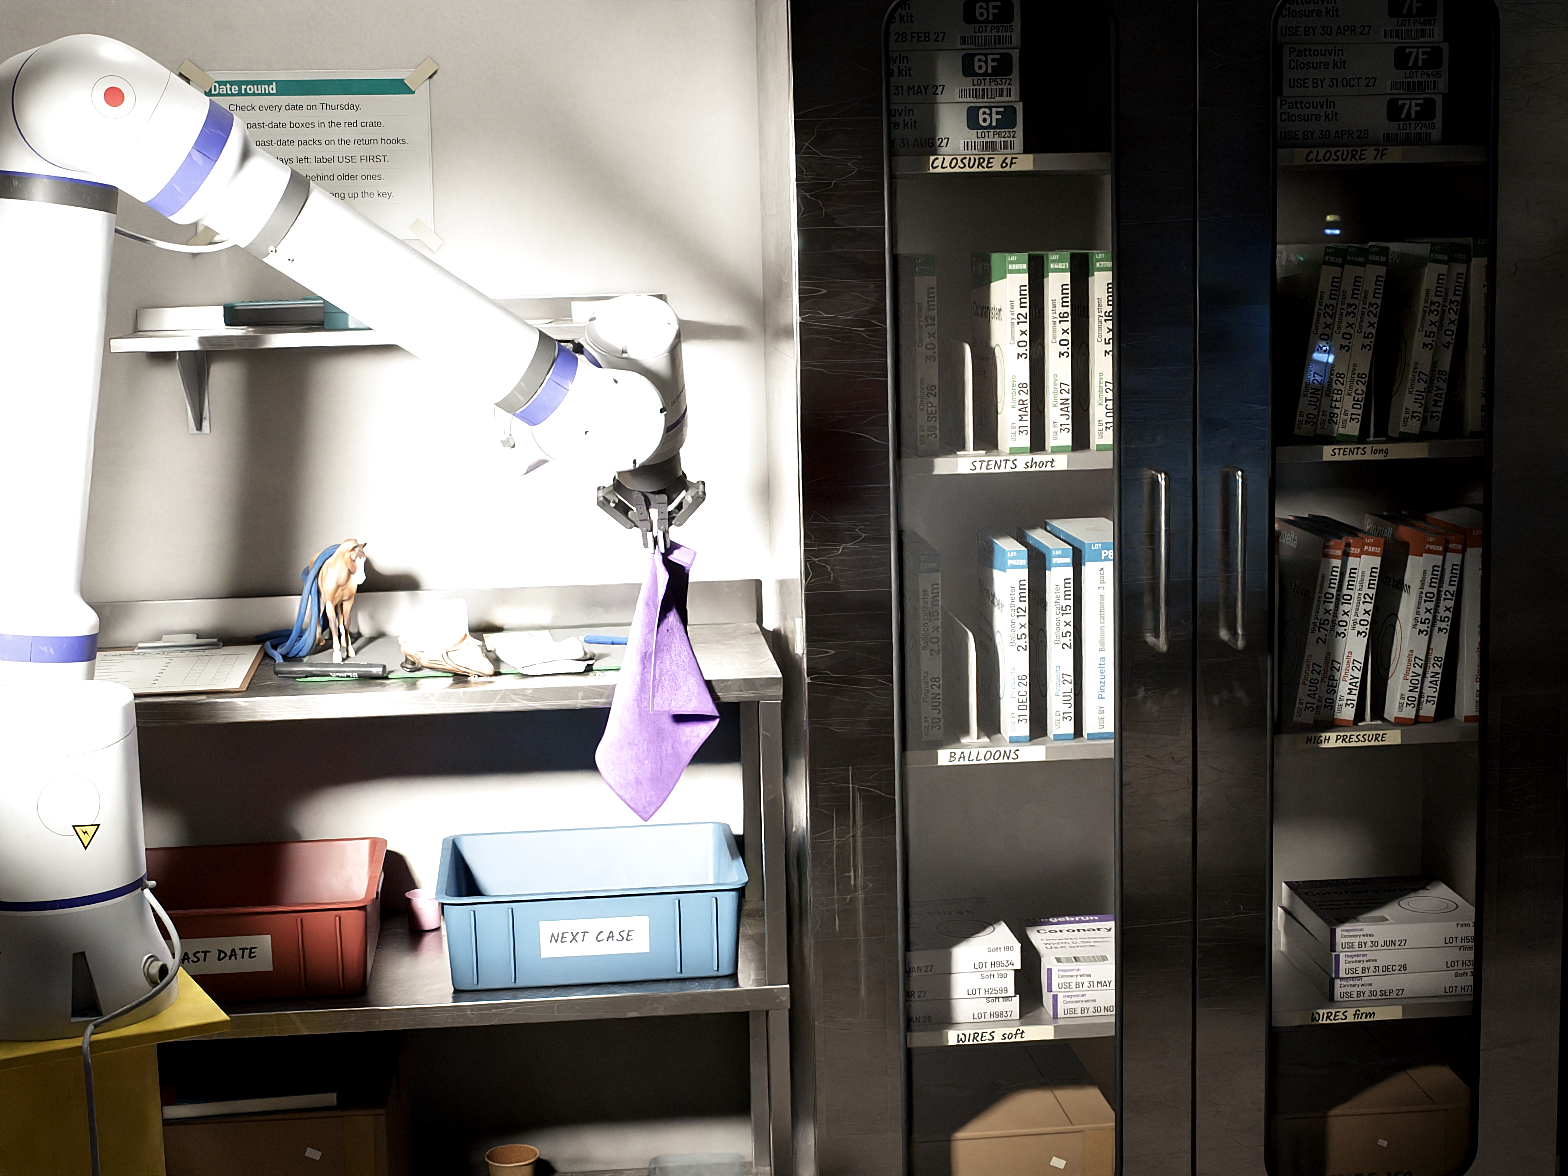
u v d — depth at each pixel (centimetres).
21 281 218.8
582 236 310.6
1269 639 279.2
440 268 227.3
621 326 250.8
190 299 307.1
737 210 312.0
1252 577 277.9
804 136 265.5
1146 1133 287.0
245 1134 286.7
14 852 204.2
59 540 222.8
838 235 267.5
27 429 219.9
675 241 311.9
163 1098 286.4
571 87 307.7
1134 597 276.9
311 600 295.1
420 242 308.8
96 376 224.7
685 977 289.4
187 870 310.4
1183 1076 286.3
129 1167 211.9
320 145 305.6
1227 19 268.0
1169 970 284.1
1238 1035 286.2
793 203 267.5
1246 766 281.3
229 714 275.0
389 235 224.3
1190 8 267.4
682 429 260.0
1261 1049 286.8
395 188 307.3
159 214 305.2
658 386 252.5
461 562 315.5
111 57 207.6
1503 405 277.7
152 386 308.3
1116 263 270.8
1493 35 271.1
